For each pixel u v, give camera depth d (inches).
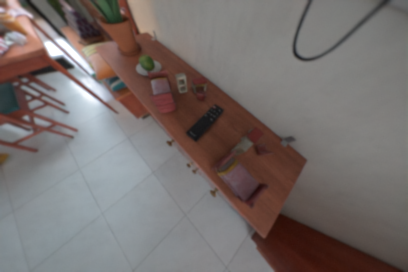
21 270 27.42
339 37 6.39
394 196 9.29
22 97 32.94
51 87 50.75
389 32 5.19
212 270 31.43
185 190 40.05
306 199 19.64
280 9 7.43
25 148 36.90
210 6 10.69
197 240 34.15
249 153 13.35
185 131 13.75
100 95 54.30
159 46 21.26
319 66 7.84
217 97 16.78
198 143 13.24
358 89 7.12
